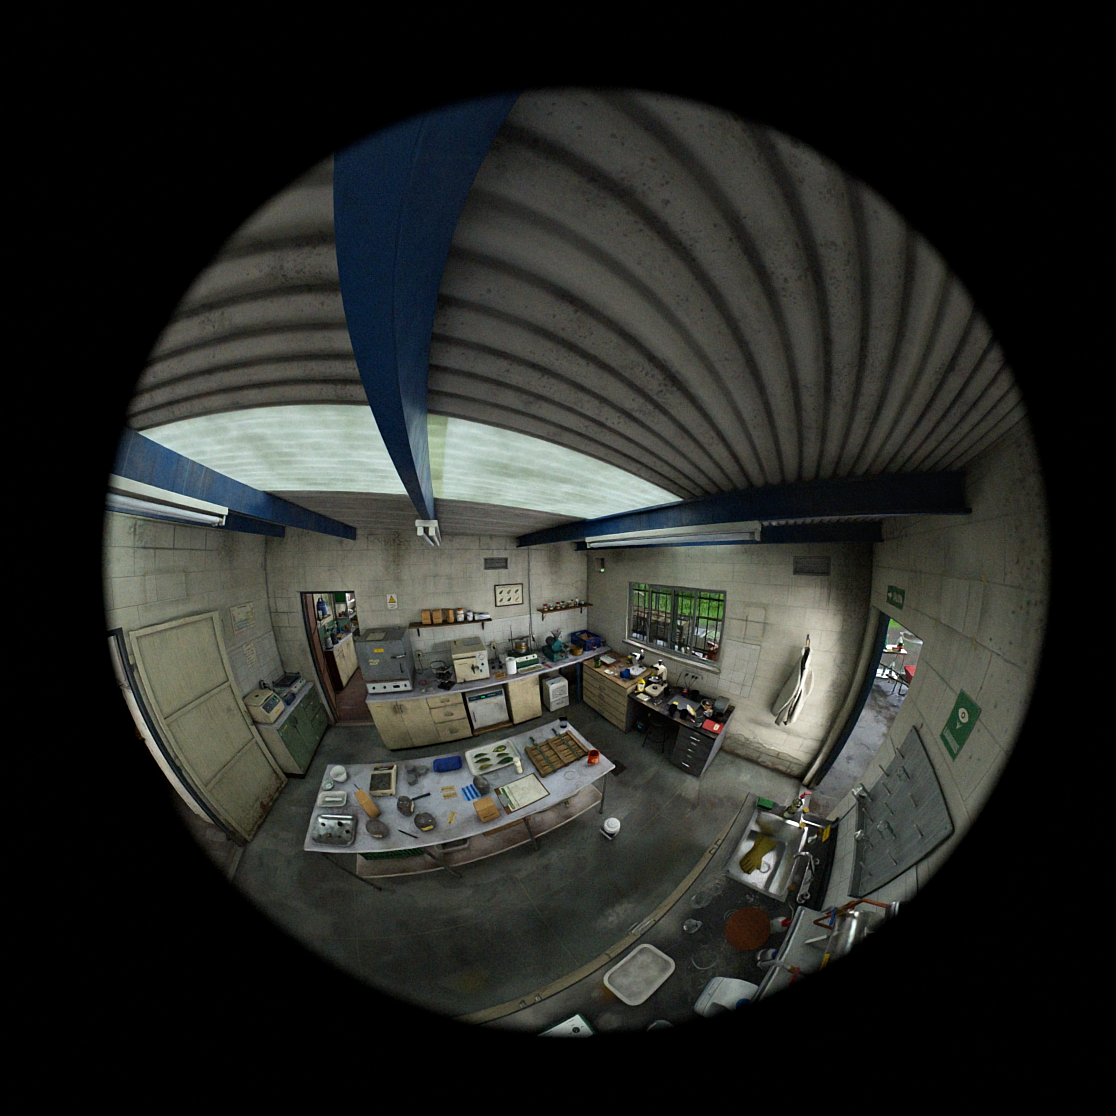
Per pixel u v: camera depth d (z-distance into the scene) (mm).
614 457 656
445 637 2512
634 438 528
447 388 299
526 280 123
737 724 1608
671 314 164
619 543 1403
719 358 212
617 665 2889
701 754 1393
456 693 1990
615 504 1278
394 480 718
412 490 494
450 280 93
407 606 2227
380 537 2011
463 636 2666
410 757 1434
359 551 1837
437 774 855
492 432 495
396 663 1670
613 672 2691
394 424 207
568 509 1442
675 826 869
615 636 3359
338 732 1215
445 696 1907
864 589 769
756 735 1386
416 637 2269
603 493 1042
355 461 492
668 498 1088
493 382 324
